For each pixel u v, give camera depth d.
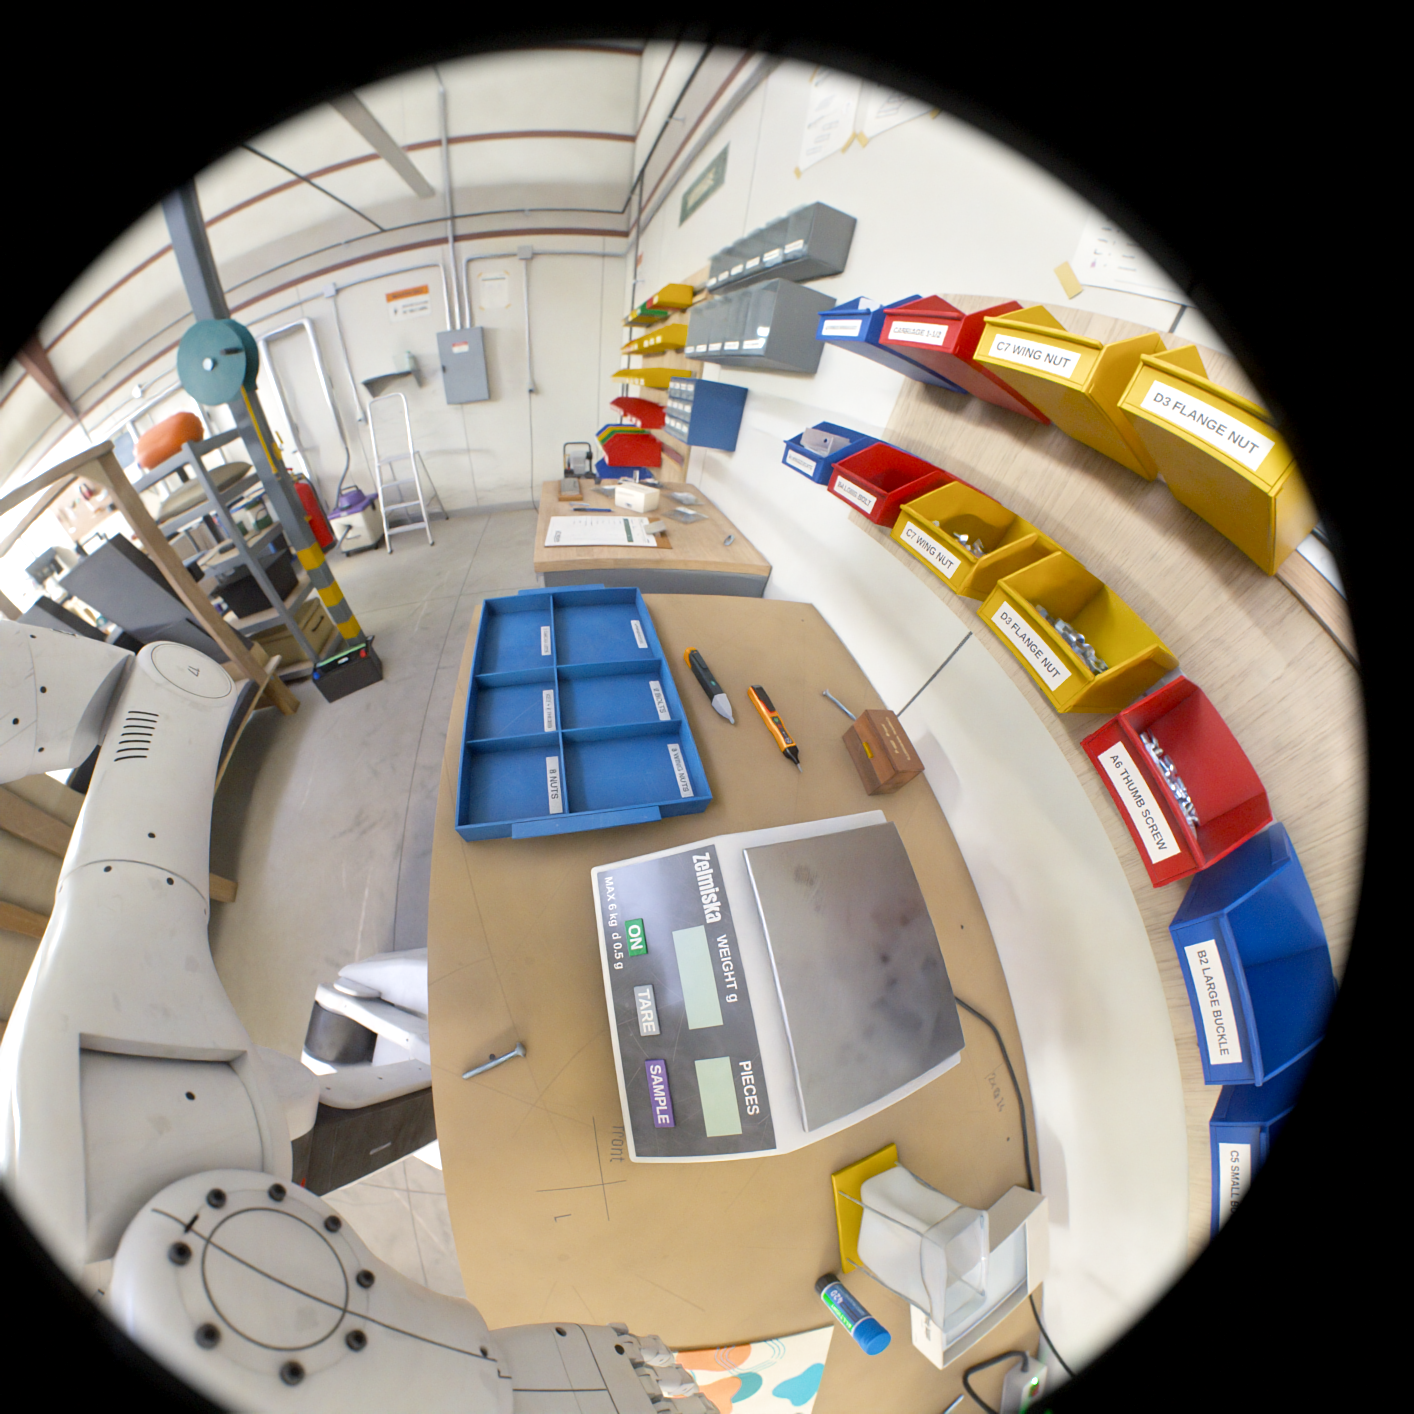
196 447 0.534
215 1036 0.072
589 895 0.345
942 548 0.207
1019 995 0.273
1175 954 0.099
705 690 0.488
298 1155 0.170
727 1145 0.182
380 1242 0.511
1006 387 0.120
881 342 0.162
